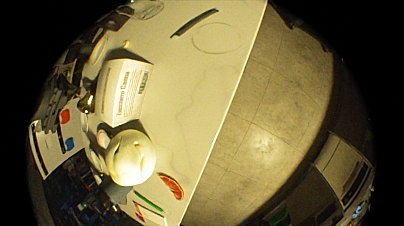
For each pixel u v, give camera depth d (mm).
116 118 132
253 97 821
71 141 781
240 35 77
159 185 279
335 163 475
